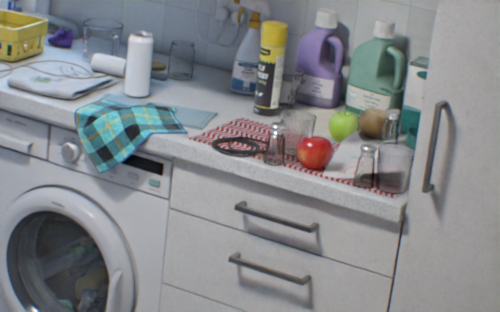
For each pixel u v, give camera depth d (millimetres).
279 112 3459
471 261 2863
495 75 2735
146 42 3389
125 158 3221
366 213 2964
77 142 3354
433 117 2784
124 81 3575
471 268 2867
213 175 3142
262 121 3368
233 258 3121
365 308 3023
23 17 3763
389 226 2943
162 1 3843
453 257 2883
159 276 3331
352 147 3243
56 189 3403
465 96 2780
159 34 3876
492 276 2846
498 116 2753
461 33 2750
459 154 2818
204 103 3461
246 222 3127
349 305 3042
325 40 3511
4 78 3482
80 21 4006
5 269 3533
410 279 2948
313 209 3029
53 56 3741
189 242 3223
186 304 3272
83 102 3354
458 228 2860
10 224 3479
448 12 2753
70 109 3287
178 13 3826
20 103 3354
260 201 3094
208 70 3774
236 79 3567
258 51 3539
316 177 3009
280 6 3657
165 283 3294
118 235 3348
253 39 3531
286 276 3060
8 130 3461
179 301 3281
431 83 2812
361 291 3018
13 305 3543
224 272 3193
